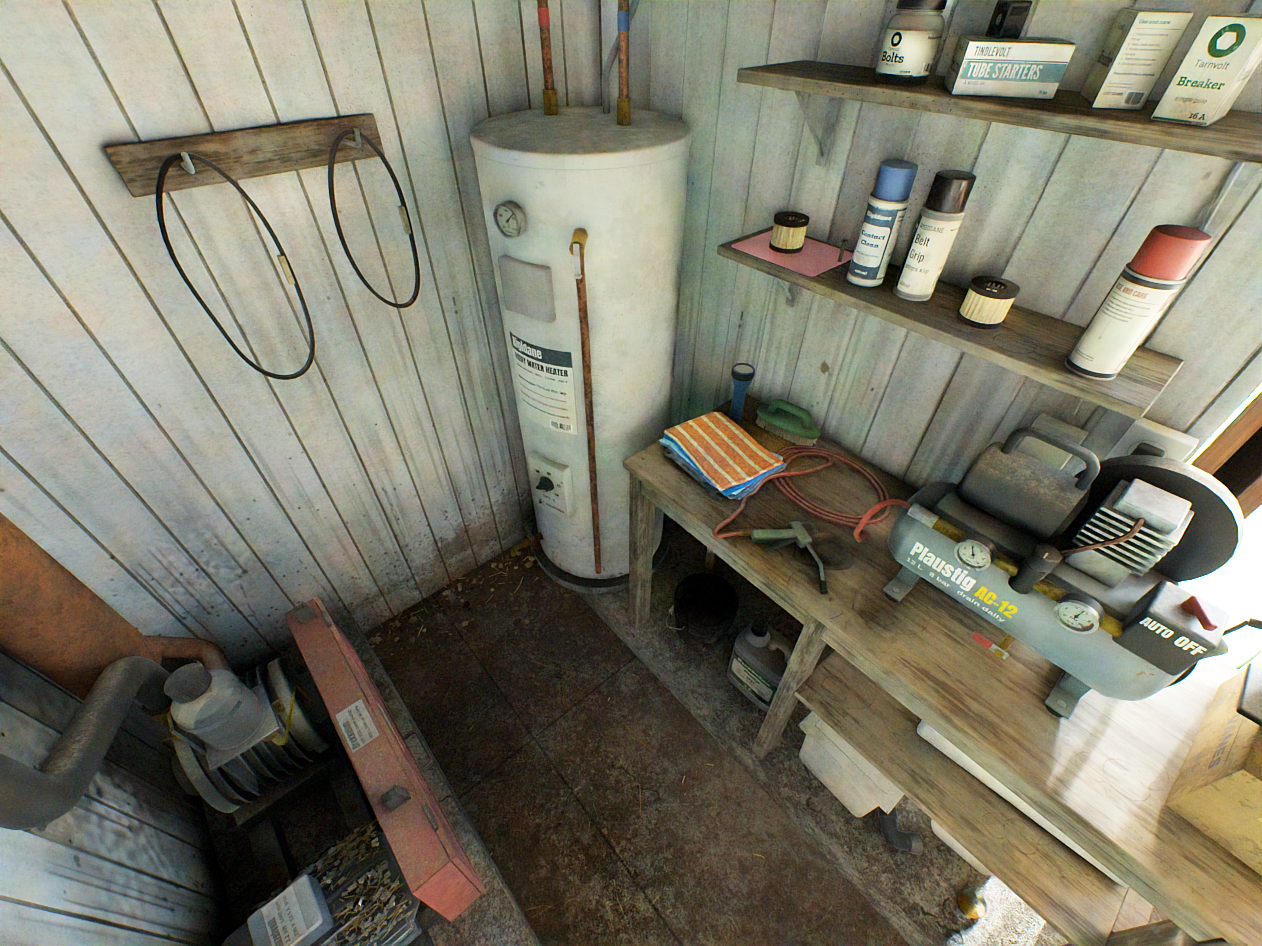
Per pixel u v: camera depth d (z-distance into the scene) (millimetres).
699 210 1447
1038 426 1017
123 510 1287
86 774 743
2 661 986
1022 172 900
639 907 1436
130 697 894
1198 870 754
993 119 731
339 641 1265
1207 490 757
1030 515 847
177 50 964
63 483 1183
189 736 947
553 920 1416
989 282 908
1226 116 665
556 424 1511
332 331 1384
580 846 1535
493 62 1302
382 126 1222
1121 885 995
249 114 1068
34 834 842
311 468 1541
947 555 948
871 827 1458
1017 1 734
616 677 1900
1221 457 919
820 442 1431
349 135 1161
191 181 1036
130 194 1018
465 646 1986
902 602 1071
